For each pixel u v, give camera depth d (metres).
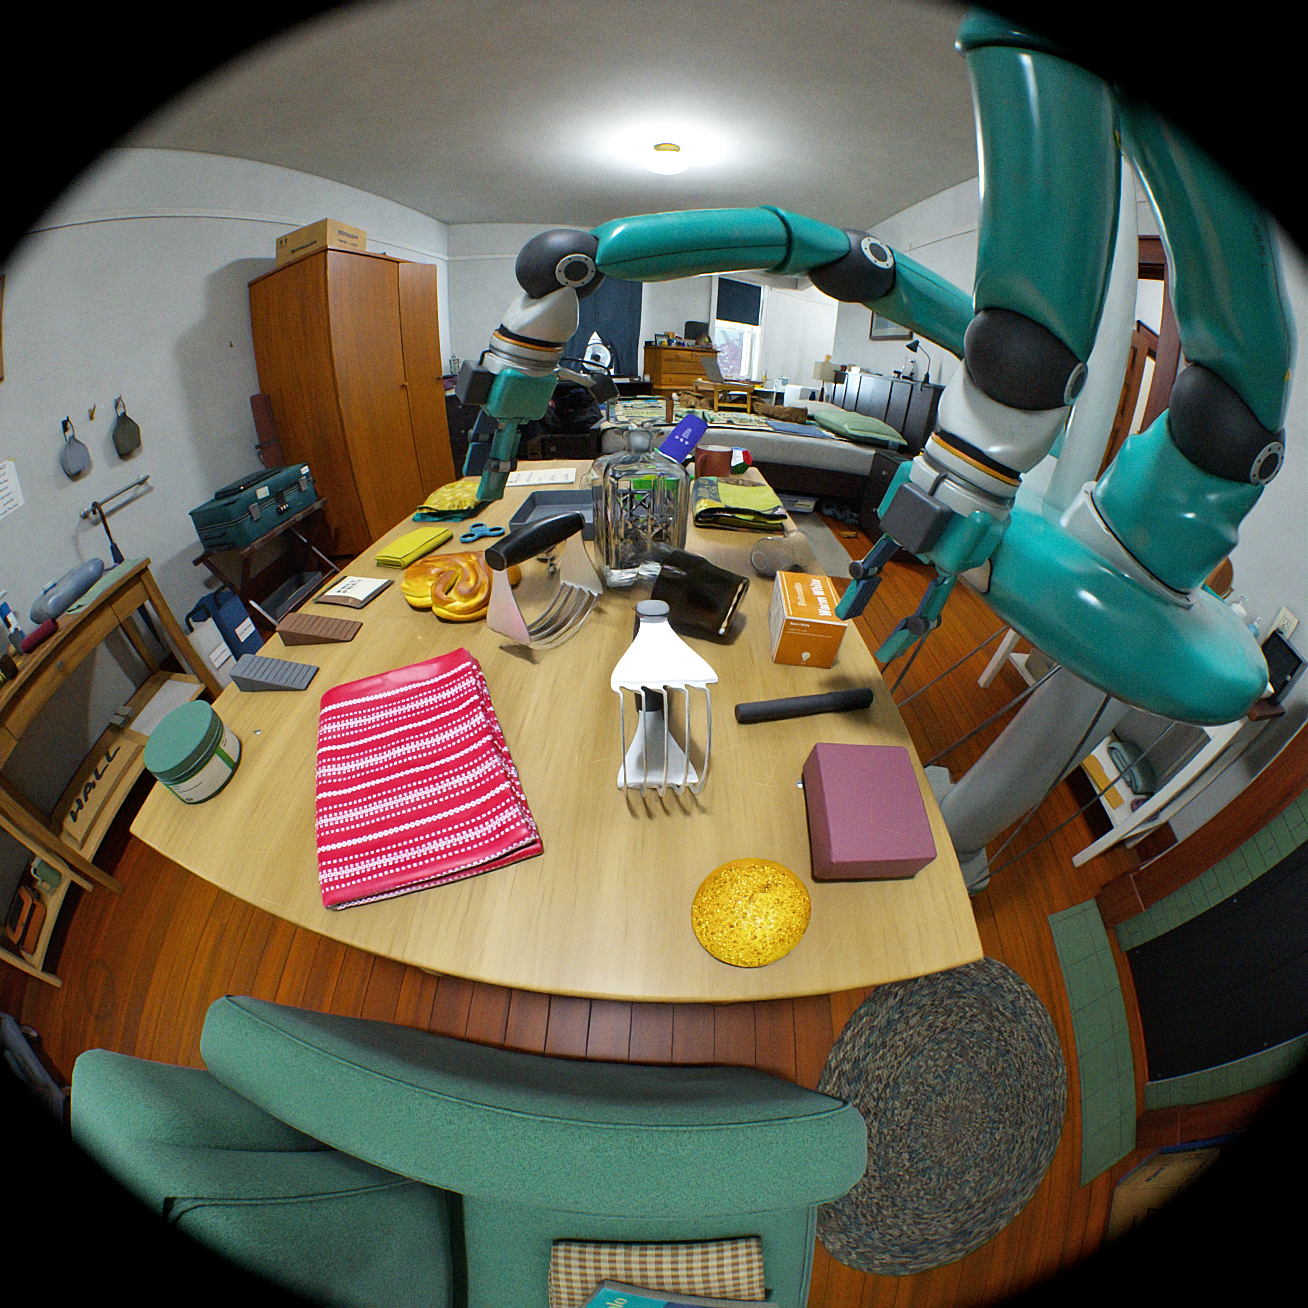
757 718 0.368
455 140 0.906
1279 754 0.260
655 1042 0.624
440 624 0.476
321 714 0.333
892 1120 0.413
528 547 0.365
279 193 0.651
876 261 0.244
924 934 0.218
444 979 0.689
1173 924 0.435
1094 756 0.961
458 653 0.399
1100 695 0.412
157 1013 0.320
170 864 0.694
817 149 1.082
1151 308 0.765
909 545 0.222
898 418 2.546
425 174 1.236
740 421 2.703
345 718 0.333
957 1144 0.309
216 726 0.270
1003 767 0.610
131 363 0.571
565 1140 0.178
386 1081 0.197
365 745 0.319
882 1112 0.436
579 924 0.233
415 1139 0.149
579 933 0.228
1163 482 0.158
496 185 1.672
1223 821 0.387
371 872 0.229
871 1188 0.272
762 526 0.705
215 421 1.209
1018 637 1.306
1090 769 0.923
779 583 0.452
